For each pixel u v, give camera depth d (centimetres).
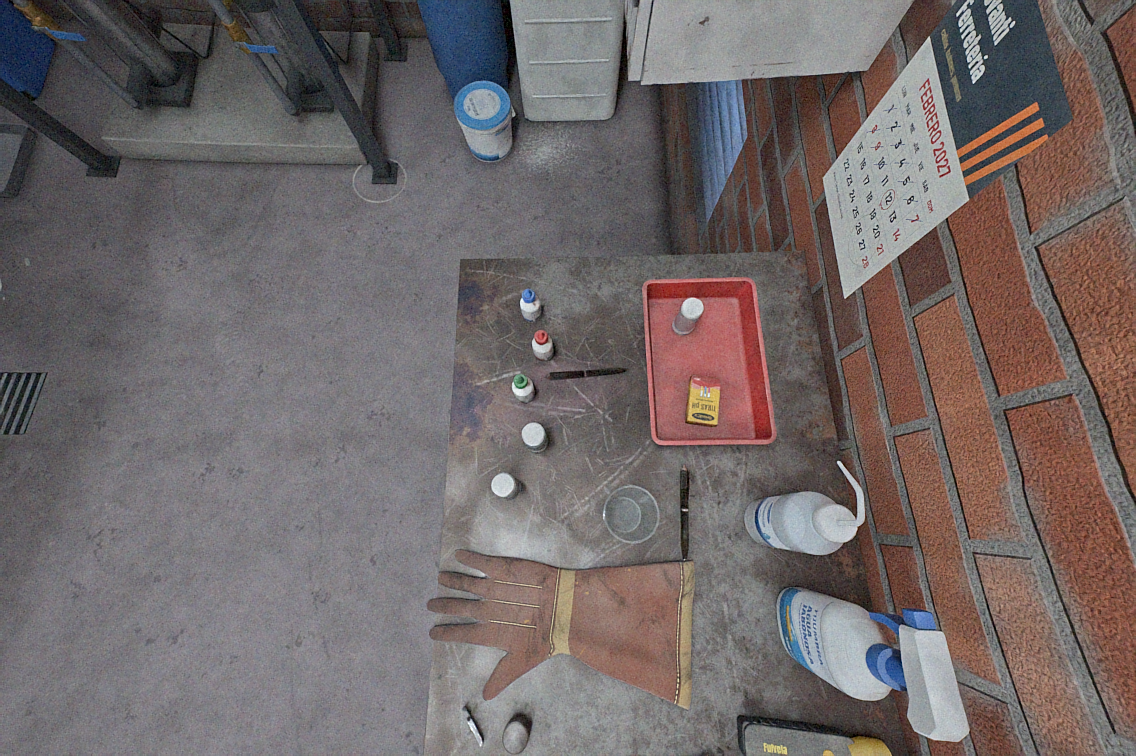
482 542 67.2
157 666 145.0
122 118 191.8
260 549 153.6
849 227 67.4
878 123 62.0
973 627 49.2
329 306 178.7
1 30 198.0
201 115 192.4
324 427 164.9
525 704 61.3
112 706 142.6
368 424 164.9
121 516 157.7
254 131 190.1
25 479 161.9
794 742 57.5
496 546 67.0
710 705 61.0
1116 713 38.3
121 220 190.5
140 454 163.5
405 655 143.7
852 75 68.1
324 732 138.8
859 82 66.5
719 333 75.6
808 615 55.4
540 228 187.3
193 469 161.6
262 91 195.7
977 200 47.8
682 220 165.3
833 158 72.0
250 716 140.5
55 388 170.9
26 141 197.5
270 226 189.3
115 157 198.3
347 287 181.0
